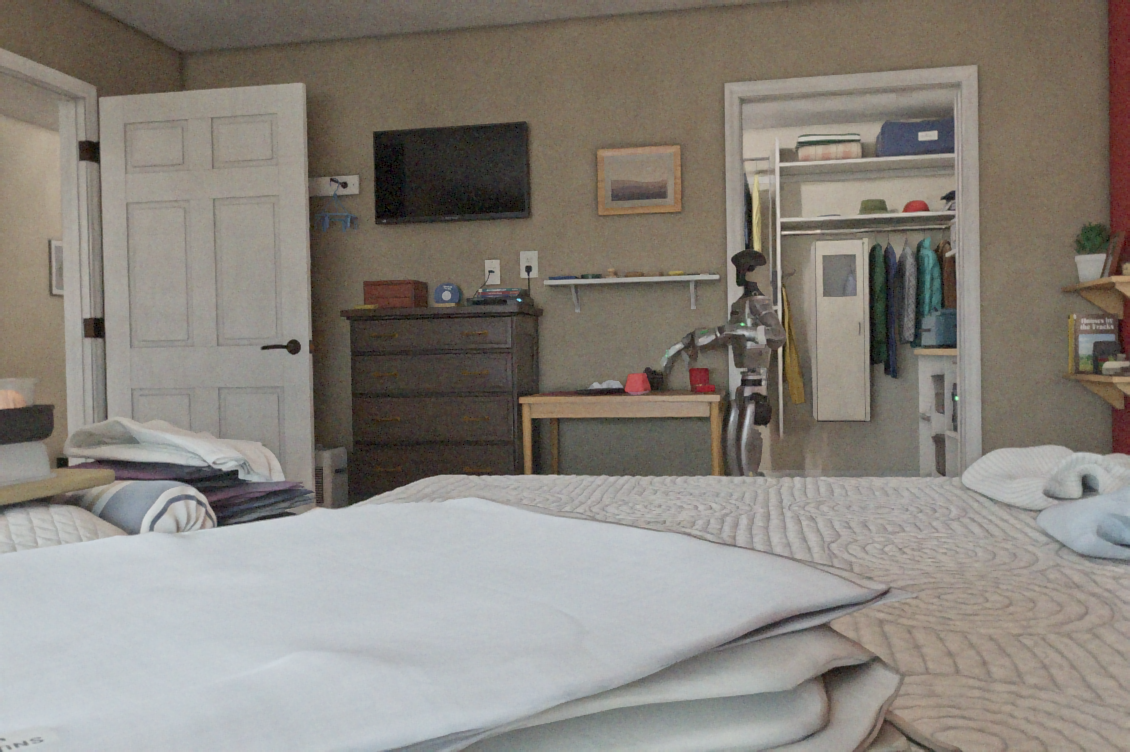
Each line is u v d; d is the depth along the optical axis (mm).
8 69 3779
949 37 4223
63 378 6552
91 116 4231
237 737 246
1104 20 4104
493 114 4622
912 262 6154
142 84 4603
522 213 4465
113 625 373
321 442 4828
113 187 4174
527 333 4390
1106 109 4110
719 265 4434
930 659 799
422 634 340
